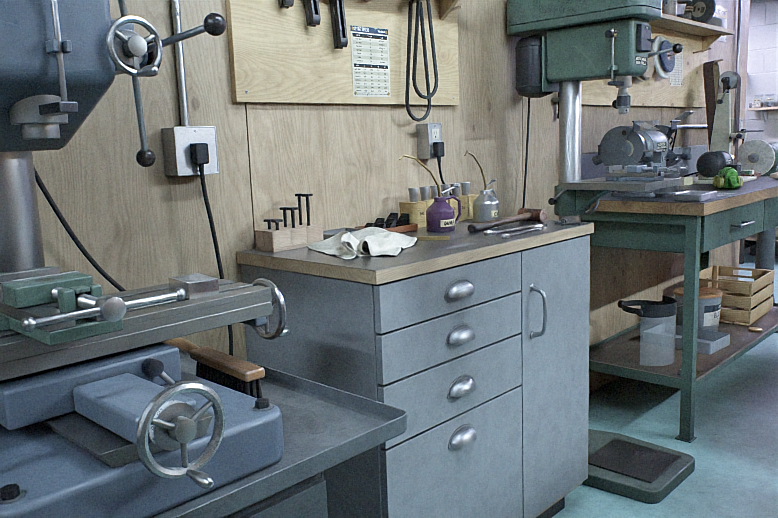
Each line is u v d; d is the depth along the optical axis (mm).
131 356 1002
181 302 1083
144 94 1560
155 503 852
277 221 1735
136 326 1004
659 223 2639
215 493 910
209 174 1694
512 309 1807
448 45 2252
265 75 1761
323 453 962
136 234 1574
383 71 2052
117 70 1000
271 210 1834
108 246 1531
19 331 927
